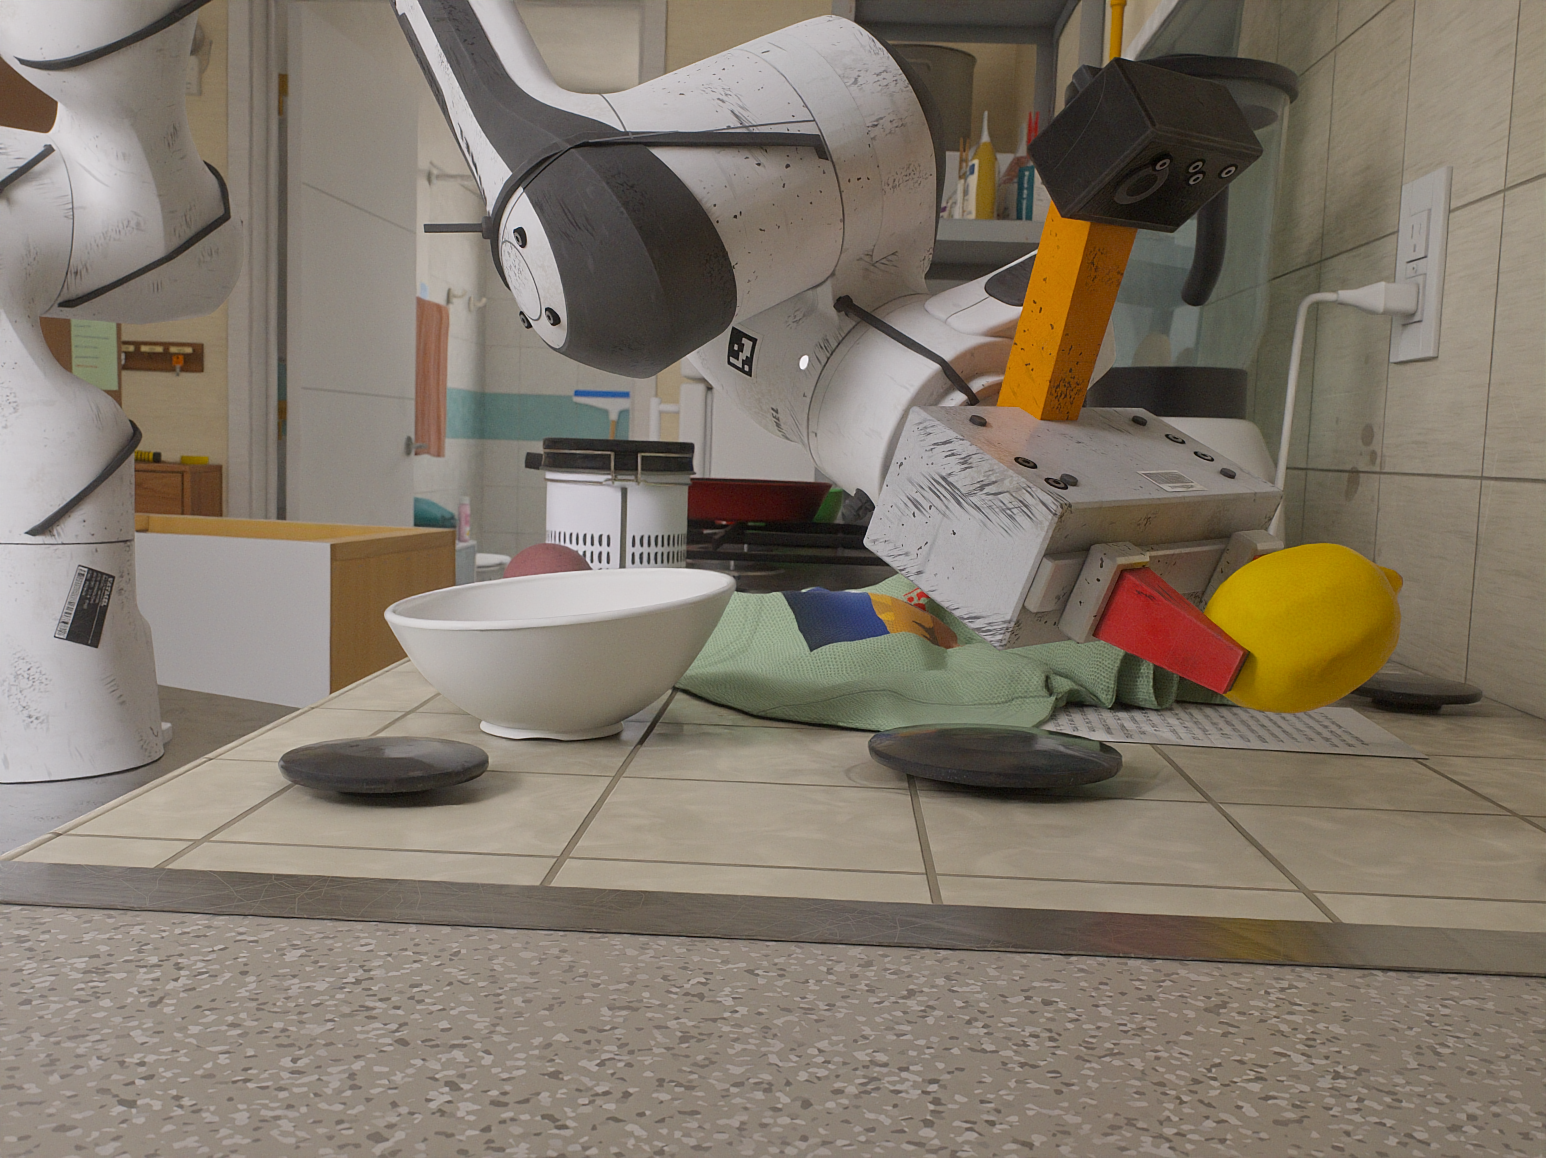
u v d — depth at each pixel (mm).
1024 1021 332
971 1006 339
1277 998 351
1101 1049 318
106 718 917
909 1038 320
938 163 588
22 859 427
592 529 1012
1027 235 2230
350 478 4083
